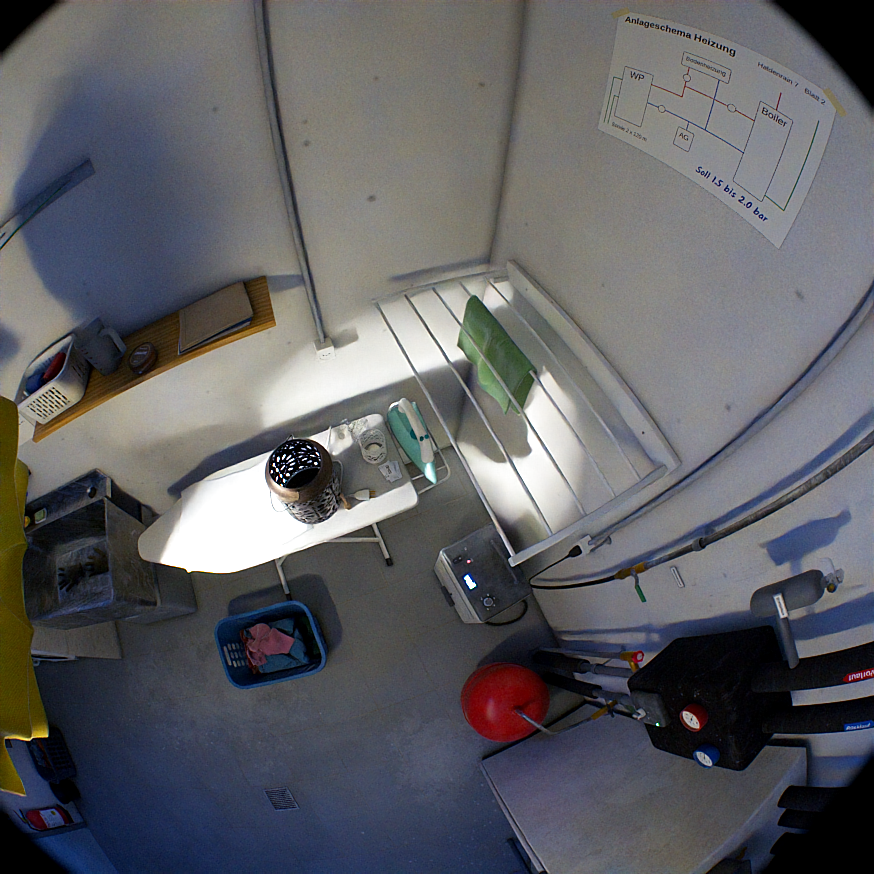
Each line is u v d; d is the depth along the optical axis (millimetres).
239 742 1231
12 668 168
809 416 305
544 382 1055
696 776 379
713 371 485
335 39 372
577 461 1021
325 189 682
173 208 544
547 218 742
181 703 1298
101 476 1040
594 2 225
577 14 278
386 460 1148
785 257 264
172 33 212
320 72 432
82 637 1123
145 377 652
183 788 977
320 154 602
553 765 877
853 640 167
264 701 1381
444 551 1293
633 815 384
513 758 1082
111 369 645
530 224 811
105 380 644
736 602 500
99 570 1107
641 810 386
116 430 940
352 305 1018
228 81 370
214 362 953
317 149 588
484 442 1697
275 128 494
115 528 1017
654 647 812
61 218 385
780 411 352
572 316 821
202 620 1576
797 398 323
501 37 431
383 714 1388
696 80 214
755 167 232
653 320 585
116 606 870
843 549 239
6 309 416
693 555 631
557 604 1450
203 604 1624
